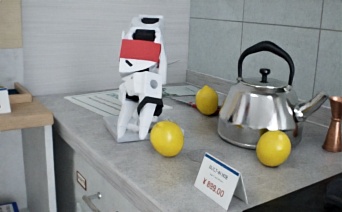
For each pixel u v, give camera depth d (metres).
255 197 0.592
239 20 1.228
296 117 0.806
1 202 1.140
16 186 1.160
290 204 0.558
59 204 1.139
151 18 0.737
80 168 0.877
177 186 0.616
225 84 1.307
